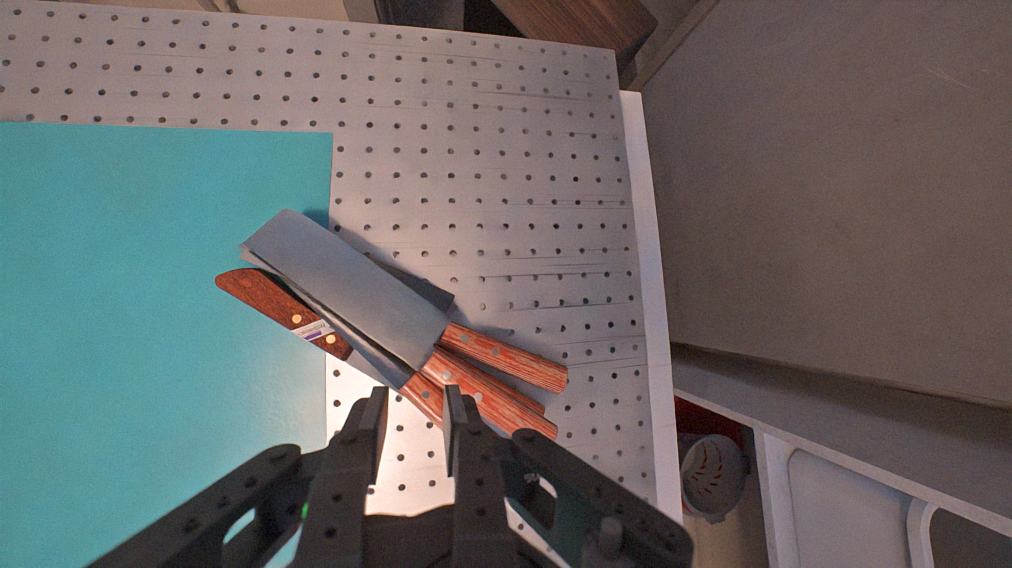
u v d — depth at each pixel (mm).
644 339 301
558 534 84
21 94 225
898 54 394
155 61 247
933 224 375
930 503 318
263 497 72
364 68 282
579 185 308
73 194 223
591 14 810
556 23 785
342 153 268
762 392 599
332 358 247
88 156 229
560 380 258
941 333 372
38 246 215
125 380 216
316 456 90
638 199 322
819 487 425
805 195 525
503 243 286
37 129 224
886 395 516
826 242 498
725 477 823
